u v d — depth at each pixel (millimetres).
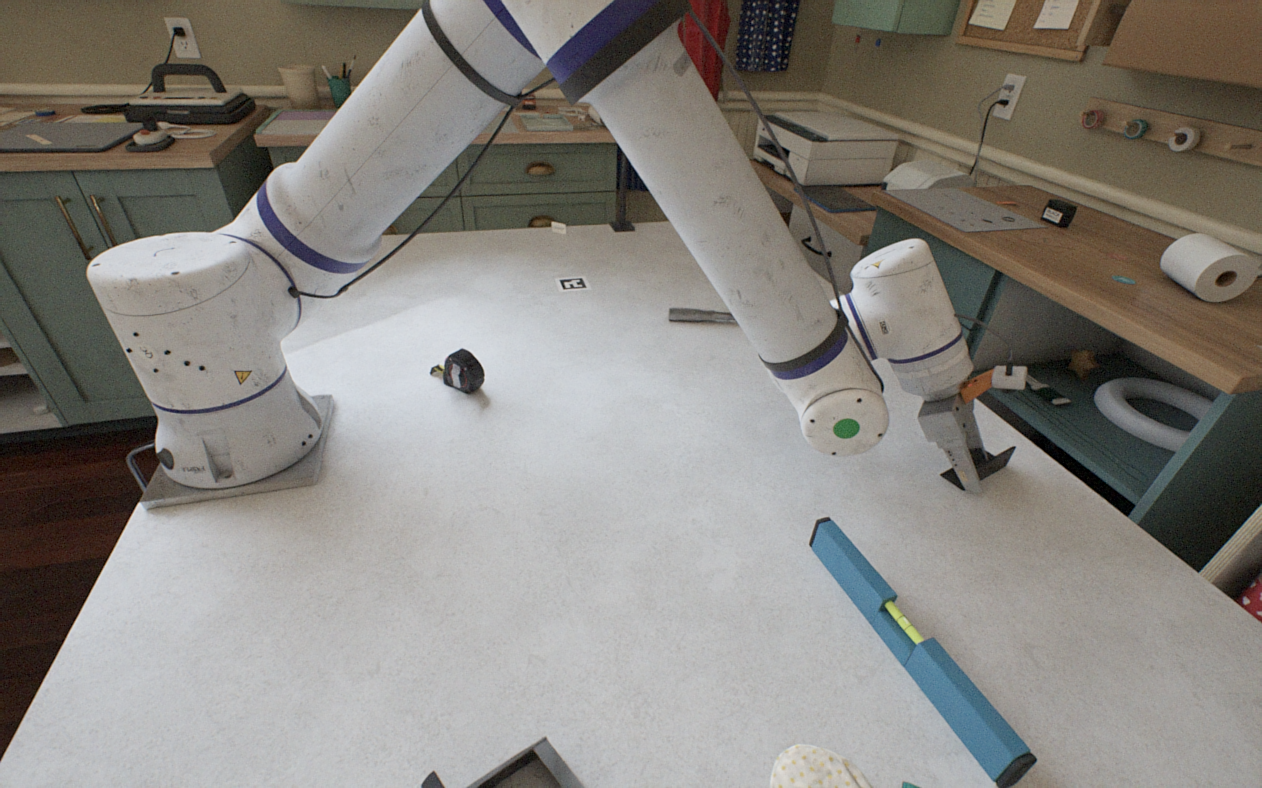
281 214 760
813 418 689
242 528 747
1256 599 887
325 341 1123
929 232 1371
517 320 1226
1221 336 943
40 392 1963
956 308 1347
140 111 1492
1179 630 690
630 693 598
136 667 596
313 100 2011
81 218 1563
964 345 790
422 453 878
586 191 2094
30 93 1893
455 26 627
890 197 1496
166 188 1576
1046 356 1407
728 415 992
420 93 667
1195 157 1313
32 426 1830
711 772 542
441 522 771
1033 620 692
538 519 783
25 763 522
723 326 1248
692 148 548
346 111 710
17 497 1728
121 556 704
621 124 550
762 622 672
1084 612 704
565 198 2088
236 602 661
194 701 572
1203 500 1054
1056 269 1146
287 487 803
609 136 1966
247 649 617
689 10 517
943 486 873
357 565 709
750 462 897
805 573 732
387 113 684
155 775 519
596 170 2069
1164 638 680
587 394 1022
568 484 839
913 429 984
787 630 666
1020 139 1713
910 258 745
